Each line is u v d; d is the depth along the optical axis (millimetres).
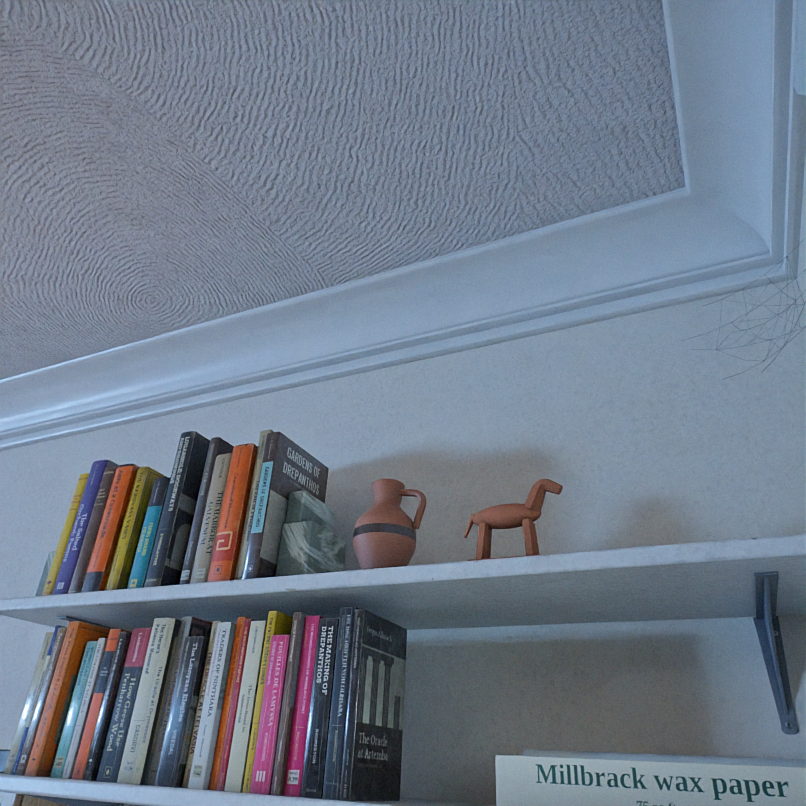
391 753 779
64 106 946
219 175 1041
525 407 1099
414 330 1249
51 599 999
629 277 1094
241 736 770
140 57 874
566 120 923
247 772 747
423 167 1007
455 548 1034
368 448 1202
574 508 981
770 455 896
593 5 786
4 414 1718
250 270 1236
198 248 1191
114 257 1224
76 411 1608
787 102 776
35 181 1072
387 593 807
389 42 838
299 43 846
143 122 963
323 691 757
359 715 730
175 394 1474
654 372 1028
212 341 1414
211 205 1098
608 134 939
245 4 806
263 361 1392
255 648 818
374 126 948
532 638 919
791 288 995
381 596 822
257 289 1284
